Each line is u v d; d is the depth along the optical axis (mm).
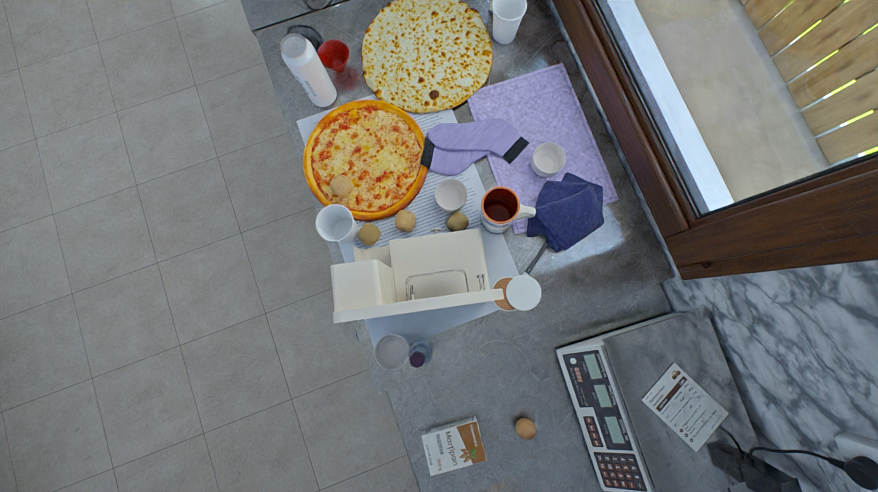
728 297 692
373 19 901
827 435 592
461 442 792
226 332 1674
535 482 815
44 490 1577
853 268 466
